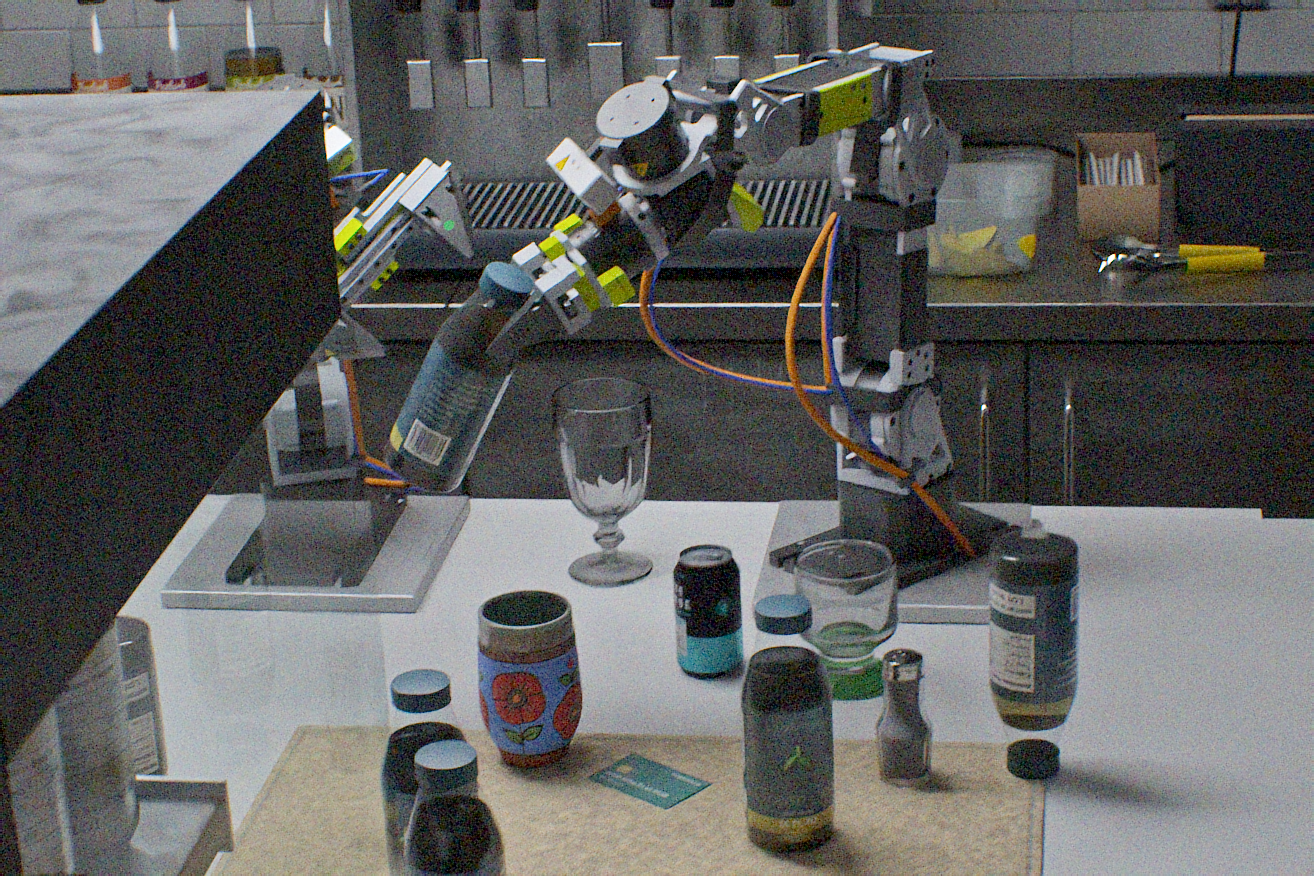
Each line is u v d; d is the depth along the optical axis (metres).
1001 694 2.138
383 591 2.533
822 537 2.577
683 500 3.313
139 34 3.953
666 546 2.646
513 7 3.377
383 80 3.359
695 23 3.354
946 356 3.204
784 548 2.557
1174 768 2.180
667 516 2.716
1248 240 3.324
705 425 3.275
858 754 2.219
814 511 2.664
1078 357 3.183
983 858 2.054
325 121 2.367
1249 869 2.027
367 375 3.310
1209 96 3.740
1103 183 3.427
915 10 3.790
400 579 2.557
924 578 2.503
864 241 2.442
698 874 2.052
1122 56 3.774
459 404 2.191
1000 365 3.199
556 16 3.374
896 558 2.511
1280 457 3.193
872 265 2.442
